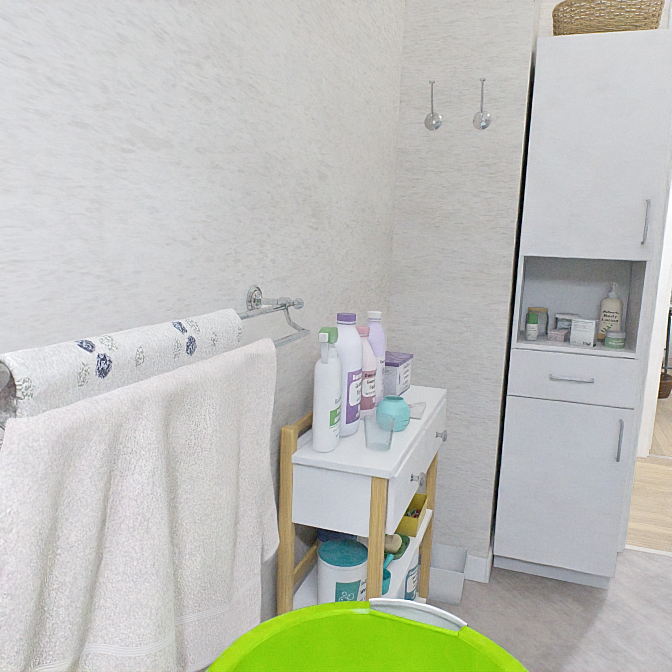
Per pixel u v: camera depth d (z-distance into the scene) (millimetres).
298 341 1343
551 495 2089
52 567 539
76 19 653
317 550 1478
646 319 2234
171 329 744
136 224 779
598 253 1930
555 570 2175
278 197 1178
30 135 610
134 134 760
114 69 716
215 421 743
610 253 1919
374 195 1816
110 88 712
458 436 2101
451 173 1981
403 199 2044
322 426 1245
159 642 627
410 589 1838
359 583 1315
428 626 745
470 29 1899
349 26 1474
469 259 2002
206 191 930
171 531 724
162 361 718
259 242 1117
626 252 1904
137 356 672
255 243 1102
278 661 731
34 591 501
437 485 2152
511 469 2121
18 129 596
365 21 1588
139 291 797
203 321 817
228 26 948
